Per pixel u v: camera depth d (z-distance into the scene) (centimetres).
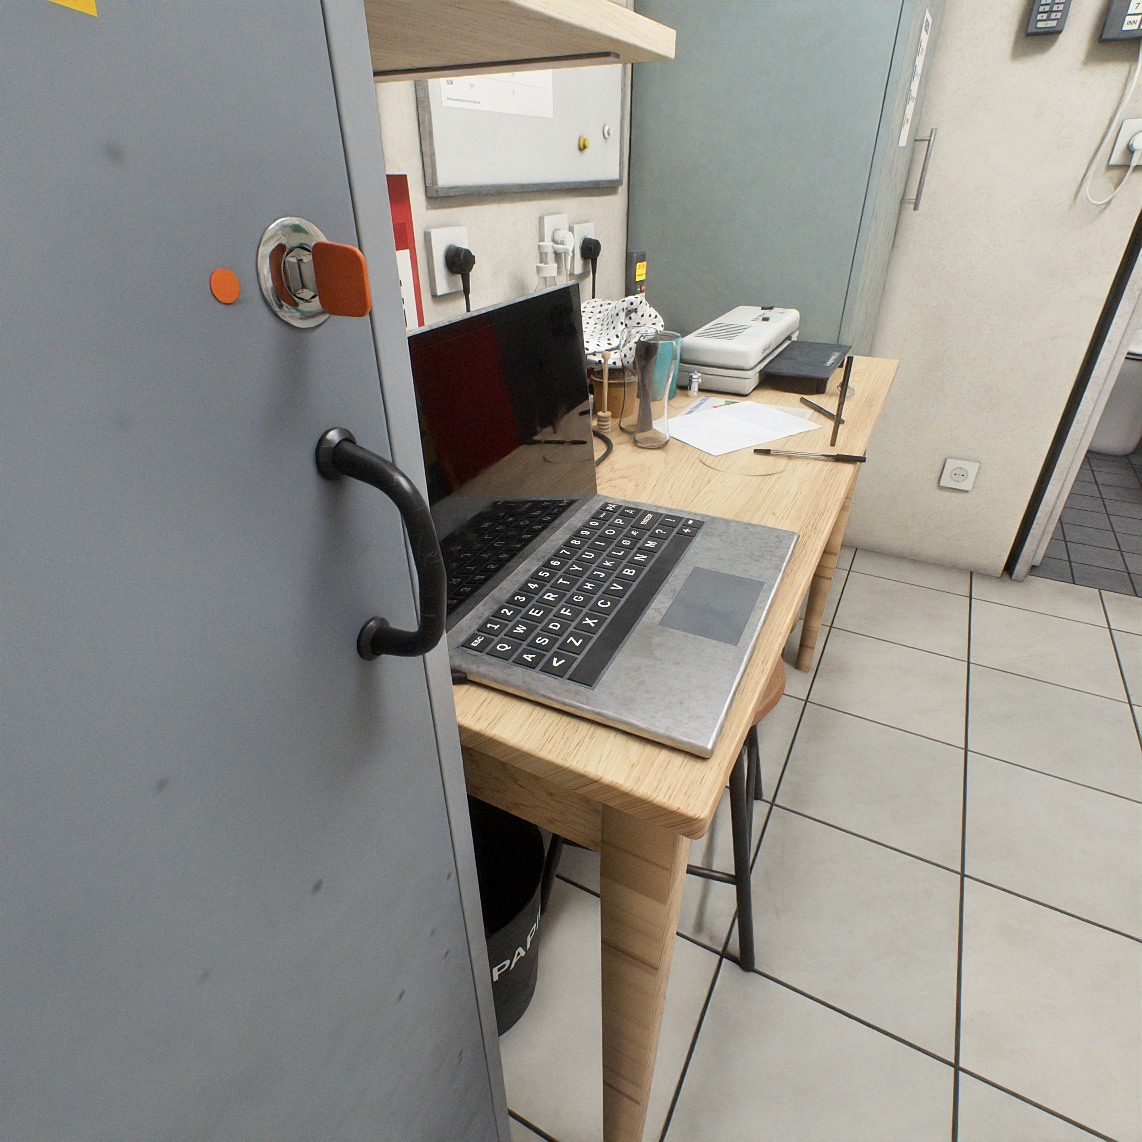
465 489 51.4
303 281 22.8
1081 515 235.2
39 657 18.4
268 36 19.9
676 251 141.8
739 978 101.9
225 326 20.9
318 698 28.6
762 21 117.3
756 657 50.9
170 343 19.5
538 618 53.2
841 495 75.9
